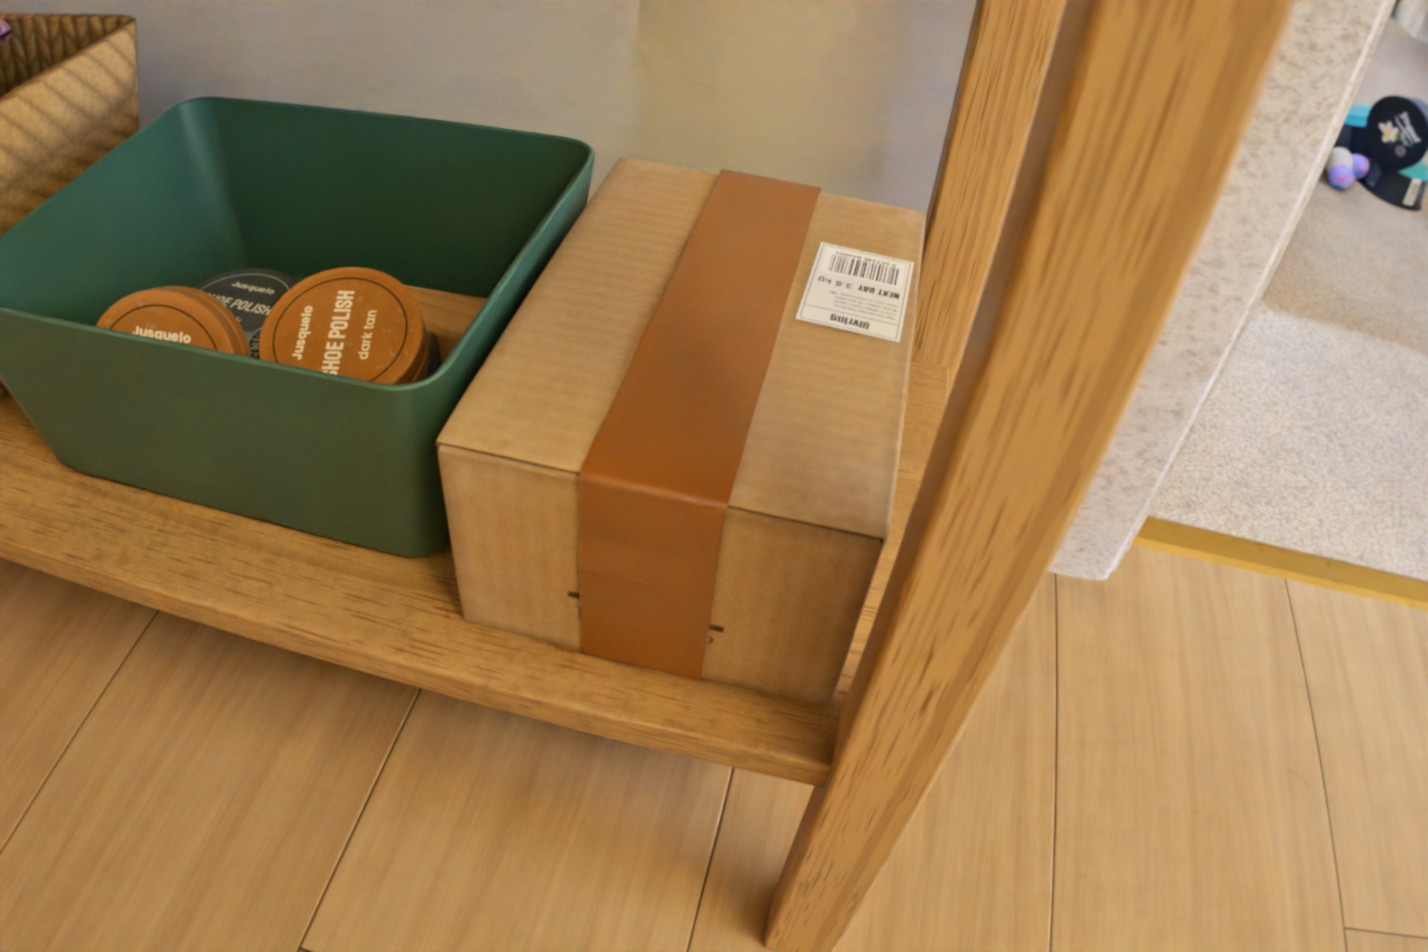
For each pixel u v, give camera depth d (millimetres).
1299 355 918
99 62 452
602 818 538
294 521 412
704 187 460
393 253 525
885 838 376
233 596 395
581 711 374
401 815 529
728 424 340
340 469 372
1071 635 651
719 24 490
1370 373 911
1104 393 213
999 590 265
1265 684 629
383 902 492
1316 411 854
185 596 393
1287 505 759
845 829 378
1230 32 153
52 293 420
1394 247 1128
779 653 362
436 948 478
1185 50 158
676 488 317
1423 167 1200
